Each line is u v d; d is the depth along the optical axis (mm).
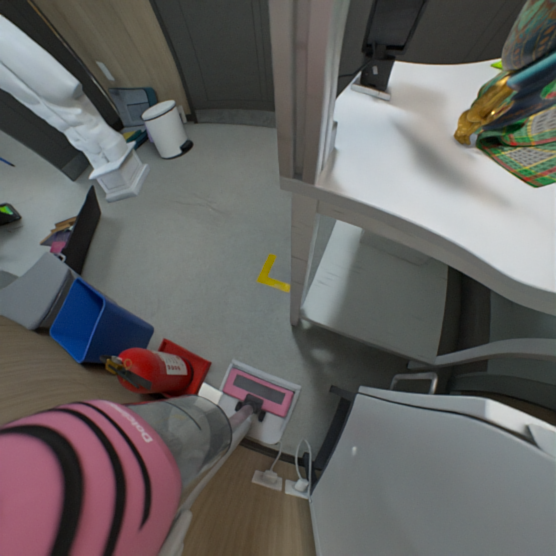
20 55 642
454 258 208
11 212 1360
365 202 196
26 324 511
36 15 1239
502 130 239
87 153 929
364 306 716
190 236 1126
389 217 197
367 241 789
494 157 246
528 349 285
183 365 772
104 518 53
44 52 657
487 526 107
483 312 697
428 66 469
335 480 321
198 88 1279
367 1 675
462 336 813
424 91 374
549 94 261
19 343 466
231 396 801
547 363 414
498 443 108
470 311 809
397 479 173
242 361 870
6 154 1801
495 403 120
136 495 61
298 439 737
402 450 199
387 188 204
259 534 259
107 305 600
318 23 79
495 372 516
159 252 1094
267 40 861
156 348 892
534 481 96
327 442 639
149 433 94
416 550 137
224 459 387
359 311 709
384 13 216
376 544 168
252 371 835
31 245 1204
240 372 796
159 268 1055
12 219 1303
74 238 887
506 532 102
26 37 647
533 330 452
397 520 154
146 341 875
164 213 1205
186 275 1034
